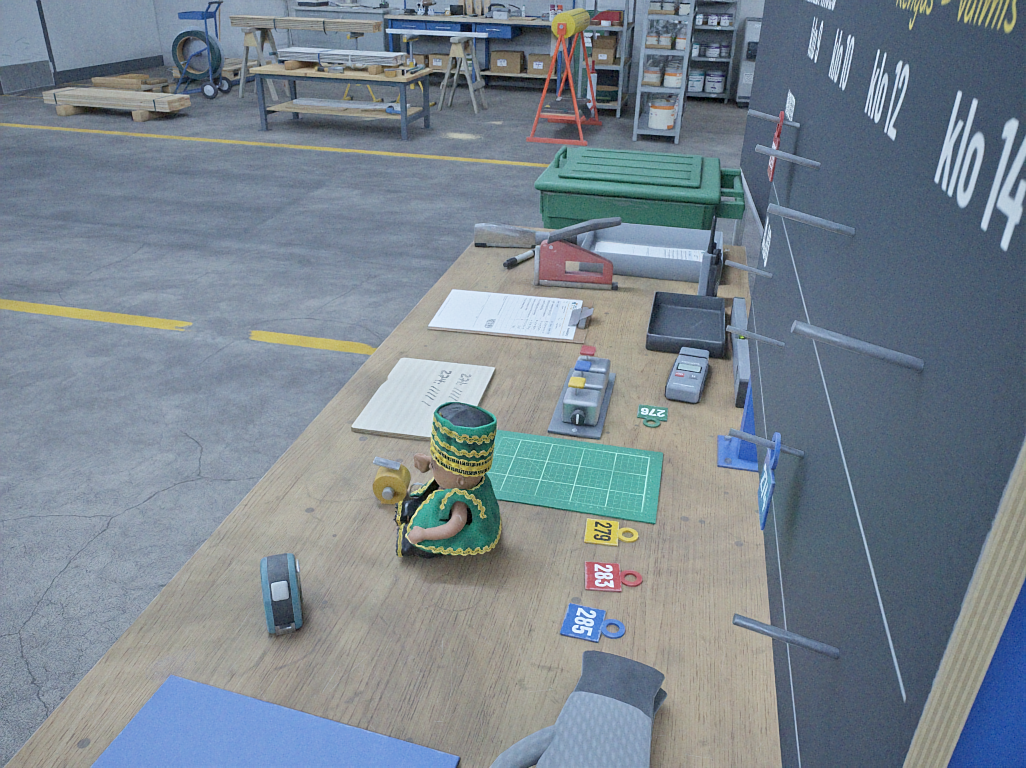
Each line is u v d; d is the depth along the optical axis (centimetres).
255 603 93.0
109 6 1106.5
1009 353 25.6
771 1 271.0
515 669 85.3
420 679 83.8
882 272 42.9
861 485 41.7
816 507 52.2
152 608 91.8
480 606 93.5
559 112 778.9
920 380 34.2
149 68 1201.7
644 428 130.3
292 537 103.7
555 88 1122.4
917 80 40.7
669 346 155.3
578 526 107.2
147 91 951.5
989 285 27.9
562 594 95.6
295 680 83.3
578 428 128.6
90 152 696.1
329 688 82.5
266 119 799.2
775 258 92.5
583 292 183.5
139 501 257.0
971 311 29.3
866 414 42.5
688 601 95.1
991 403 26.5
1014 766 30.5
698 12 1013.2
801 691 49.8
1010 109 28.0
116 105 836.8
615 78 976.1
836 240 56.9
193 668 84.3
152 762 74.0
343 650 87.0
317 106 805.6
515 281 188.6
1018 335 25.1
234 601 93.2
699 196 222.2
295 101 822.6
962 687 28.1
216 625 89.8
